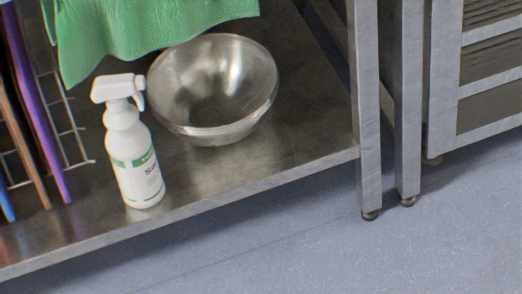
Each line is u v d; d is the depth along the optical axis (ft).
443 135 6.323
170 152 6.075
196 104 6.274
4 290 6.309
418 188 6.595
